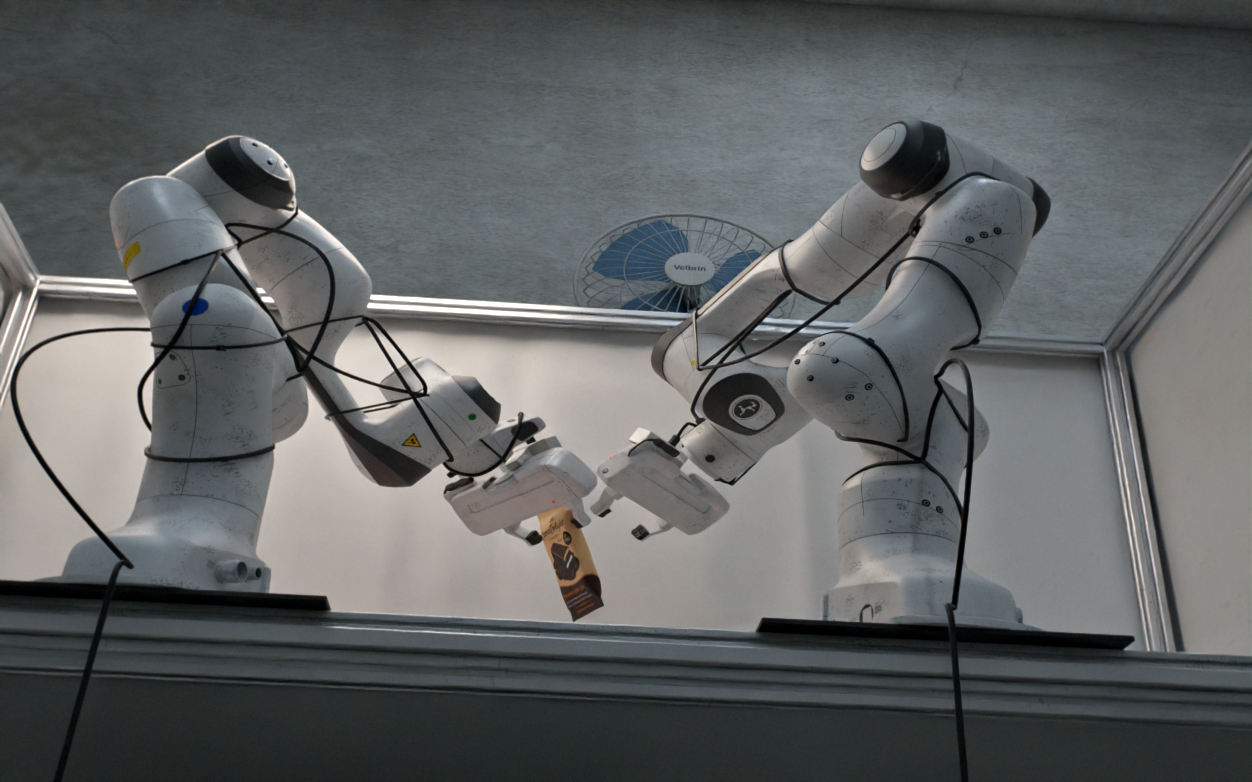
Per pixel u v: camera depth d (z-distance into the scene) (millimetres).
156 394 1407
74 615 1187
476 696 1211
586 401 2246
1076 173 3460
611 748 1478
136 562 1221
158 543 1238
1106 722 1227
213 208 1650
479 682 1189
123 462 2129
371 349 2274
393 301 2286
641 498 1873
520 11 3656
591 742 1458
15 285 2244
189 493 1345
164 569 1220
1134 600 2113
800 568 2109
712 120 3485
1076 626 2089
